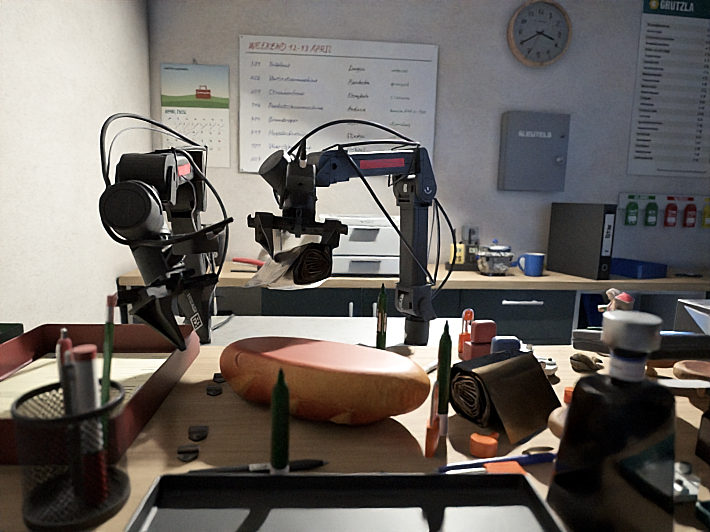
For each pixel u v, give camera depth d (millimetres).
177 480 405
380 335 731
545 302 1927
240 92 2091
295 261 674
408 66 2134
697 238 2397
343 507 394
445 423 524
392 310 1878
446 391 518
